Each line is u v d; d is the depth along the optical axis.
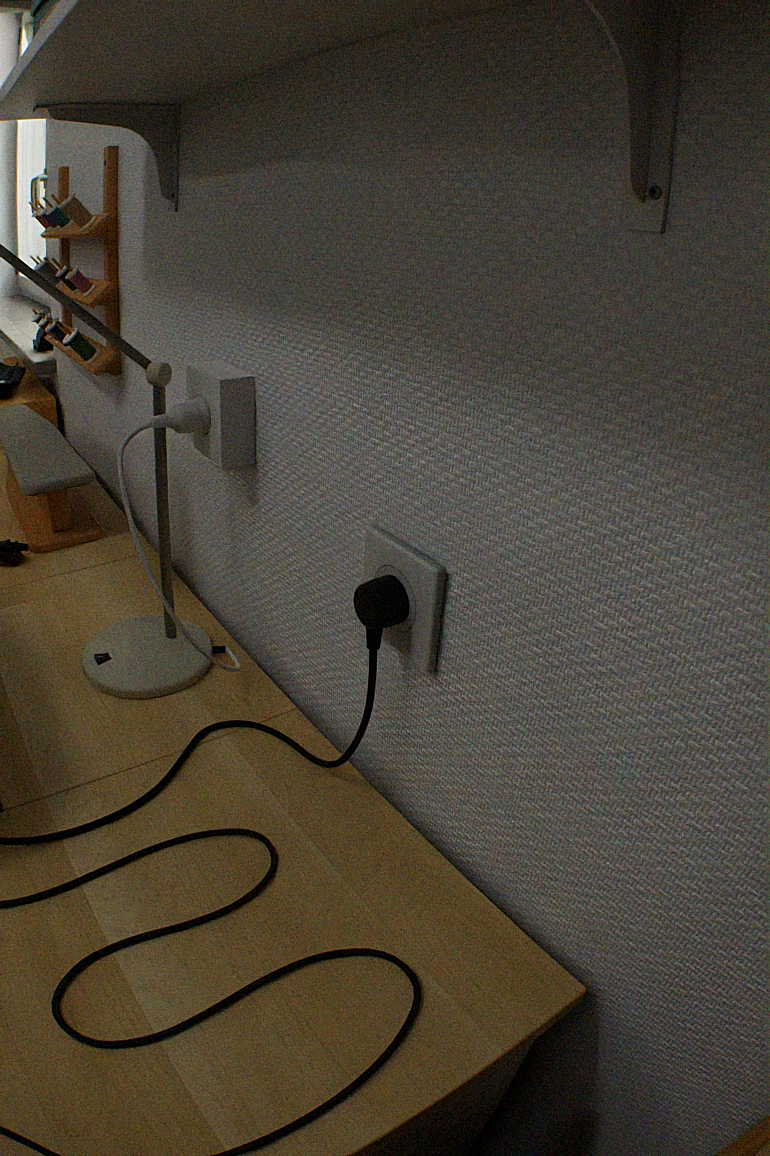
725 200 0.253
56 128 1.121
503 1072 0.446
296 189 0.508
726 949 0.332
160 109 0.644
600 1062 0.441
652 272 0.293
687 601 0.321
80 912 0.443
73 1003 0.375
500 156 0.344
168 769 0.590
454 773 0.515
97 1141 0.291
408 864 0.517
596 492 0.353
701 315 0.279
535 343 0.361
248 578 0.746
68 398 1.340
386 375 0.473
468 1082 0.358
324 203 0.483
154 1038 0.360
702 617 0.316
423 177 0.395
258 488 0.675
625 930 0.397
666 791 0.353
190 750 0.609
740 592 0.296
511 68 0.318
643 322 0.305
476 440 0.417
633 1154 0.425
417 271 0.422
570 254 0.327
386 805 0.574
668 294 0.290
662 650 0.339
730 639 0.305
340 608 0.597
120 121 0.626
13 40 2.151
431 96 0.370
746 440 0.277
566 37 0.285
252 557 0.724
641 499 0.331
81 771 0.574
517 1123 0.565
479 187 0.362
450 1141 0.494
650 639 0.344
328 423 0.546
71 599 0.830
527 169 0.332
